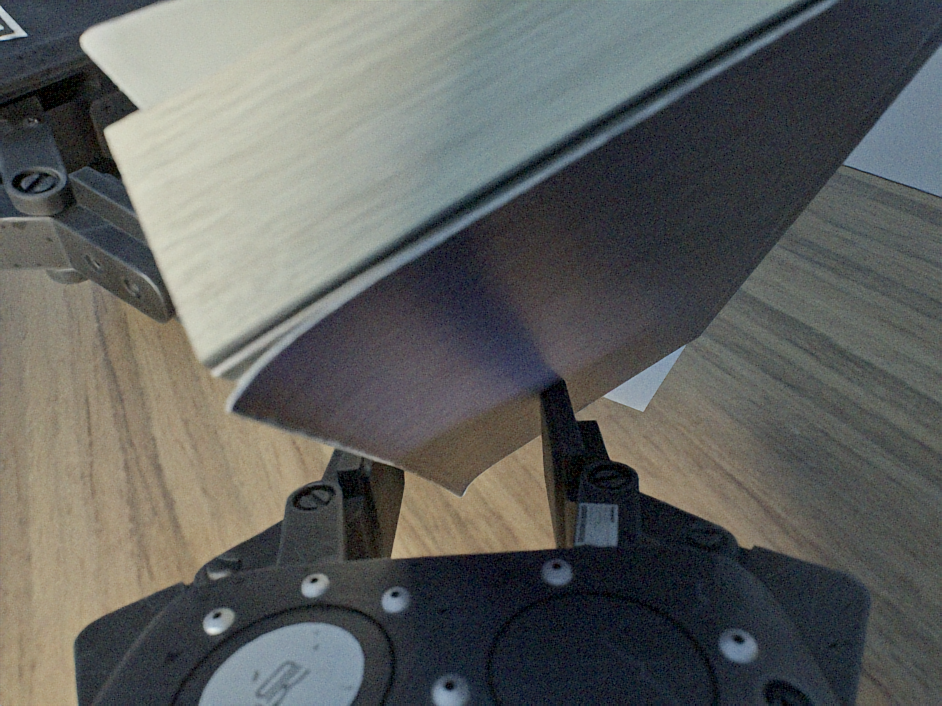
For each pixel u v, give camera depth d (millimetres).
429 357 90
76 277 155
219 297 62
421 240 63
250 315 61
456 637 83
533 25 66
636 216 87
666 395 304
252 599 96
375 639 84
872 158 436
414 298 69
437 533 261
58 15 155
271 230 63
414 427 121
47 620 251
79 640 112
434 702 73
